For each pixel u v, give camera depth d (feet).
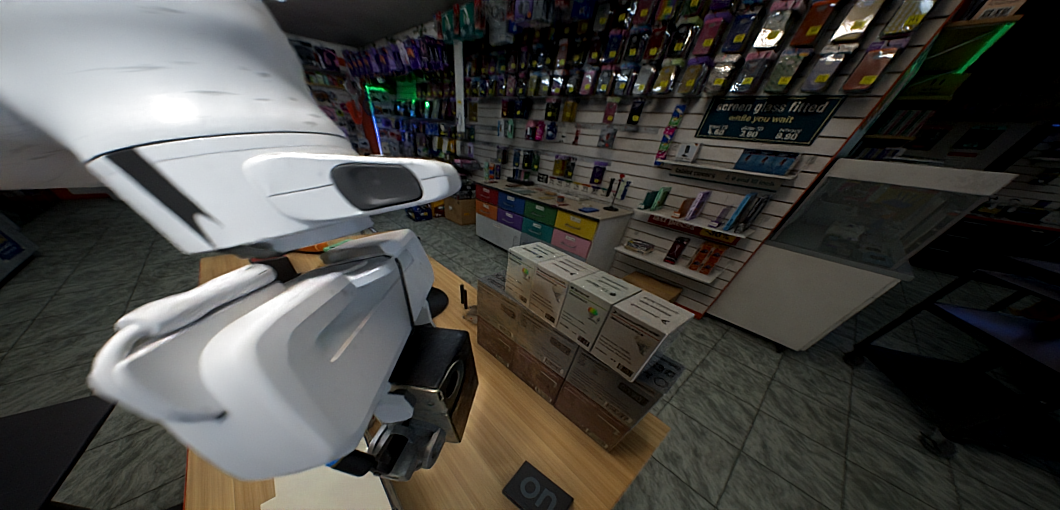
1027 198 10.345
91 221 9.269
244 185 0.326
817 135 4.345
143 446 3.458
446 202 11.981
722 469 3.771
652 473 3.654
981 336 4.096
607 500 1.276
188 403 0.241
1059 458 3.785
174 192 0.310
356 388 0.376
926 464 4.067
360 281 0.465
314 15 8.207
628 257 7.716
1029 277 4.143
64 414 1.583
